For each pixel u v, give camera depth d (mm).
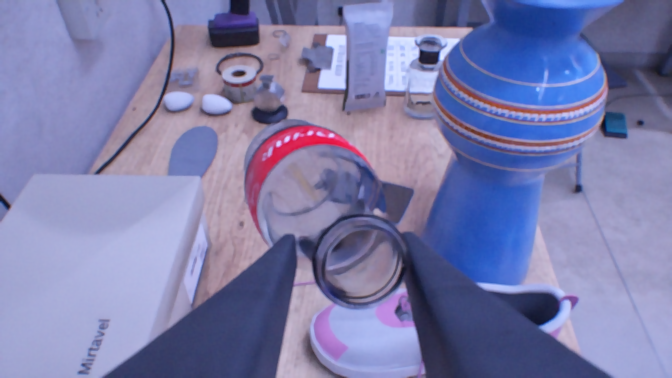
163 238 539
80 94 800
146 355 88
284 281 129
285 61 1035
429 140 843
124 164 805
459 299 107
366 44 808
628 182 1965
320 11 2466
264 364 96
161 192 591
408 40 1082
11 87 639
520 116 443
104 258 520
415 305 126
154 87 968
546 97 436
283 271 130
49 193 591
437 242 614
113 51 906
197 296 620
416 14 2454
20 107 657
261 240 688
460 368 84
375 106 911
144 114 904
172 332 96
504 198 536
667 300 1575
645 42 2494
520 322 96
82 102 807
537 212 574
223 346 90
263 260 134
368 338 516
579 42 452
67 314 473
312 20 1866
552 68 437
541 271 646
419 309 119
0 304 481
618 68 2580
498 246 573
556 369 80
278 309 117
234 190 760
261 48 1075
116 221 558
